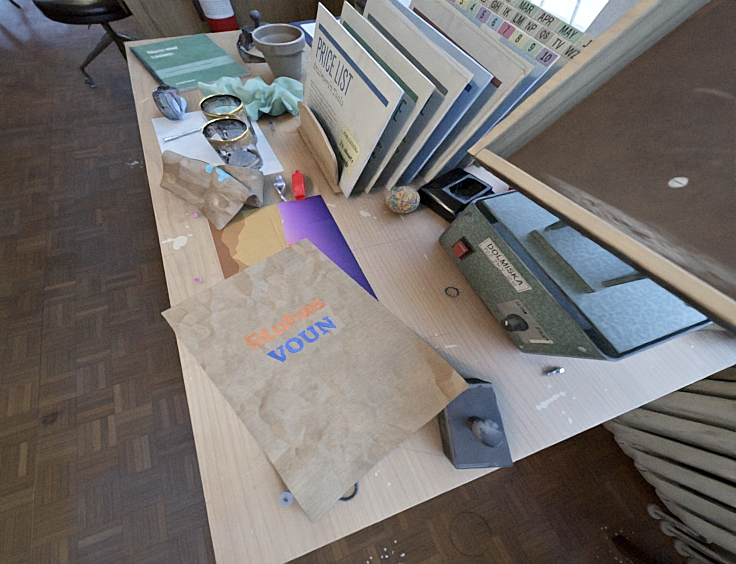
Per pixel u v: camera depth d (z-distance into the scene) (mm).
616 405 327
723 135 180
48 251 1161
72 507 778
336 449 296
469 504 809
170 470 824
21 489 792
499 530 784
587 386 336
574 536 783
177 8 1194
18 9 2174
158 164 490
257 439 298
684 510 677
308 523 268
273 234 427
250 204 437
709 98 184
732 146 178
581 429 314
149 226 1238
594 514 808
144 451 844
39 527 756
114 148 1468
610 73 212
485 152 236
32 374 936
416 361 337
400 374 334
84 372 944
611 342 228
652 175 203
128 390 922
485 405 289
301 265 401
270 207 452
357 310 372
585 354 246
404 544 763
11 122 1539
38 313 1036
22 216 1241
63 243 1182
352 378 331
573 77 199
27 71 1778
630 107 210
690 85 189
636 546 742
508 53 304
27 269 1119
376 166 412
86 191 1322
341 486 278
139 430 870
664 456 735
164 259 400
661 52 198
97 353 975
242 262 402
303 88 616
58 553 733
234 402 314
